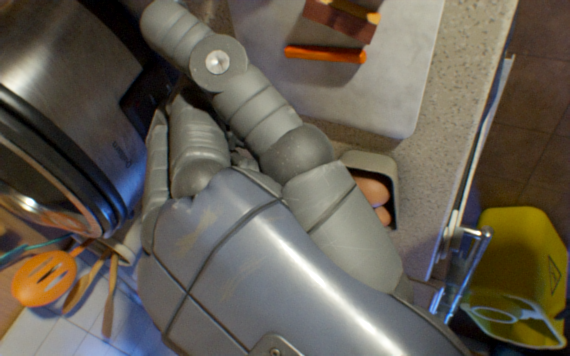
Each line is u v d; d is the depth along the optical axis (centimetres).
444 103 39.9
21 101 38.9
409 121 42.3
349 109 44.4
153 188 13.8
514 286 168.2
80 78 42.6
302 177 12.0
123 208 51.5
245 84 12.6
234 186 11.6
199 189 11.8
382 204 51.0
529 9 122.2
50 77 40.7
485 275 175.8
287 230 11.4
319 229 11.5
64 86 41.5
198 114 13.6
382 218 53.7
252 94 12.6
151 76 47.9
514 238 180.9
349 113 44.9
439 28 34.1
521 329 201.1
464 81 37.1
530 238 178.3
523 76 139.5
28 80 39.6
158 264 12.7
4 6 40.7
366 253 11.5
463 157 44.7
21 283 58.9
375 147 49.1
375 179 49.8
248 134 12.8
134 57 47.0
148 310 13.8
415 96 39.5
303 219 11.7
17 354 80.8
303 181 12.0
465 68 36.1
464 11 32.2
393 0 32.8
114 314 103.9
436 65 37.0
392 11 33.6
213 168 12.2
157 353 126.9
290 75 44.0
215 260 11.4
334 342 10.8
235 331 11.9
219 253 11.3
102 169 46.0
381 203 50.5
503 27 32.1
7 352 78.6
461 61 35.7
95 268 78.7
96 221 50.0
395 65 37.6
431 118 42.1
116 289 102.0
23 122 40.0
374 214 12.4
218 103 12.9
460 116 40.4
